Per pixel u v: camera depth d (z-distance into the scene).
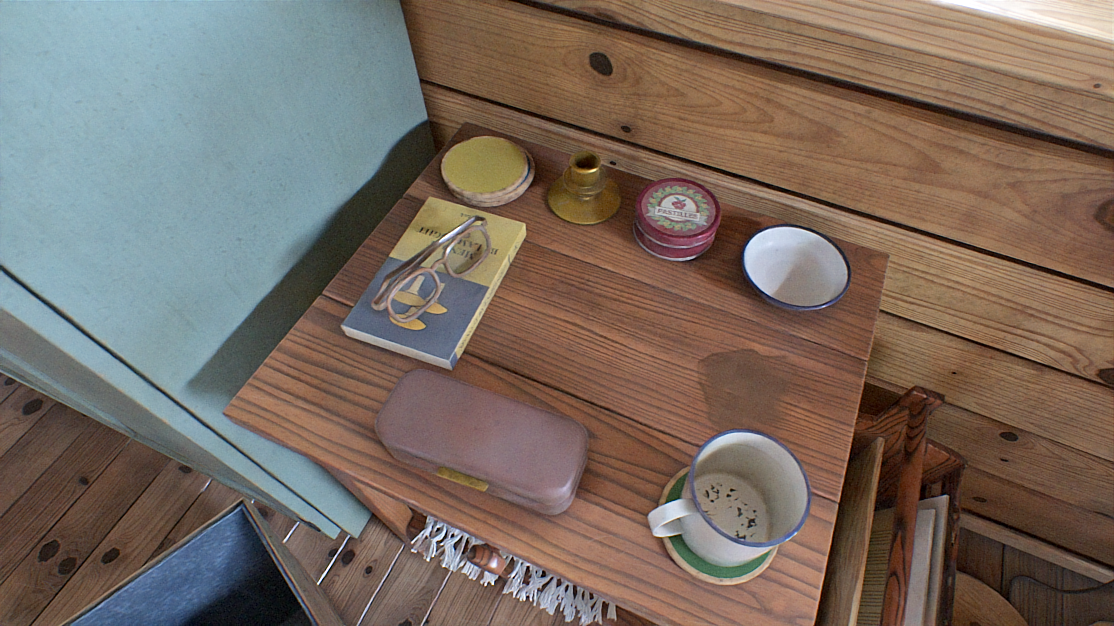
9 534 1.030
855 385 0.539
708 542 0.410
